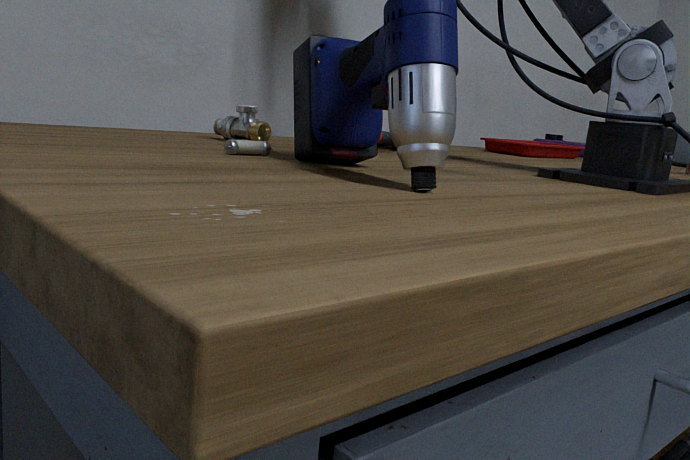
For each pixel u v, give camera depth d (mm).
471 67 1241
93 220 236
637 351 430
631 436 463
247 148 560
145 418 165
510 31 1305
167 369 152
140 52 776
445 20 407
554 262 250
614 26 629
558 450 372
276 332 154
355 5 999
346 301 171
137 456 364
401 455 258
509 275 227
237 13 857
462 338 215
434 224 303
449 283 202
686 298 860
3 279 593
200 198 309
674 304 873
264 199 326
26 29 684
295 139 562
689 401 555
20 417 776
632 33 631
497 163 813
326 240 242
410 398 279
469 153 990
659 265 335
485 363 230
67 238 208
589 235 316
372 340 181
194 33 820
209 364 142
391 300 183
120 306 173
